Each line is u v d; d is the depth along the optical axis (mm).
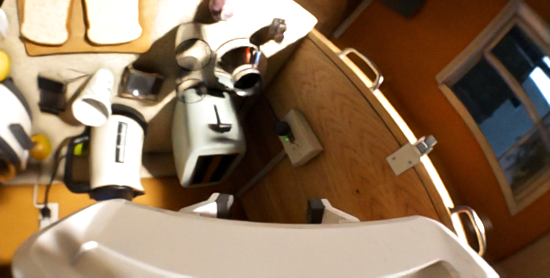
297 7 323
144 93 323
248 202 626
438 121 876
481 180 640
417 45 914
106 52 214
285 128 388
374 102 297
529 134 368
